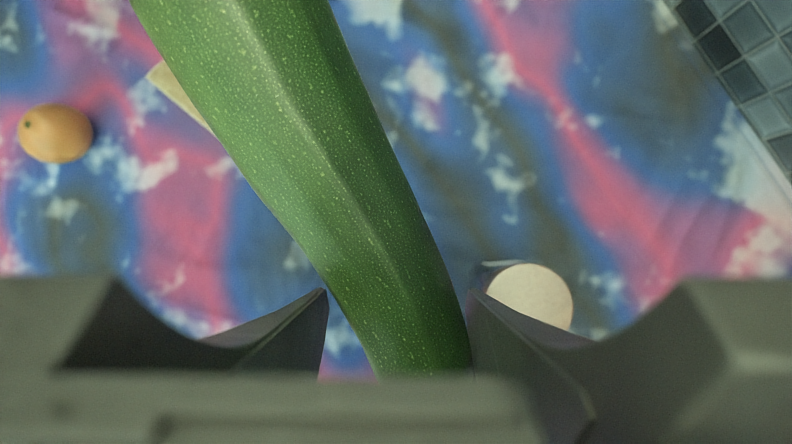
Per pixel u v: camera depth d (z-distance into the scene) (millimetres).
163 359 56
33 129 361
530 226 378
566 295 262
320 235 131
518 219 379
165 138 405
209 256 397
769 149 363
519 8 387
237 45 114
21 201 413
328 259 134
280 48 117
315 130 122
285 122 120
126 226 404
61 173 411
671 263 368
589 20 382
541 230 377
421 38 392
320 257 135
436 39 391
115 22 414
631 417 56
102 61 413
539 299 263
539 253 376
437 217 384
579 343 88
